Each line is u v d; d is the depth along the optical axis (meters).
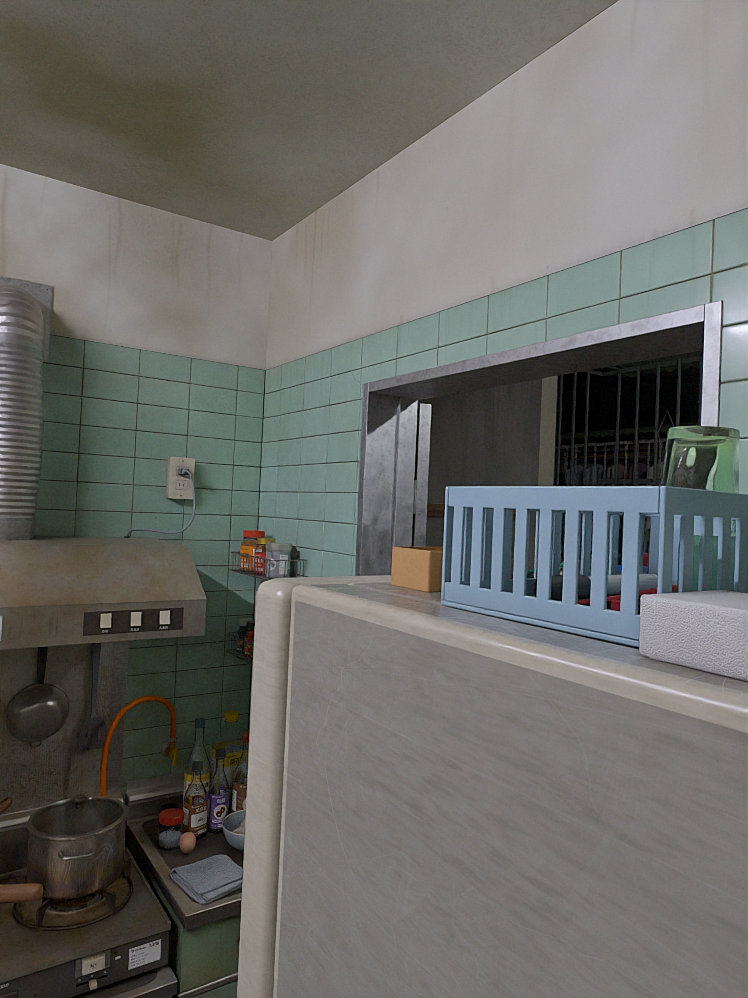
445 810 0.325
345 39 1.249
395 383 1.593
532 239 1.261
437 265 1.492
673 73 1.035
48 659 1.852
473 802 0.310
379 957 0.363
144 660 1.999
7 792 1.798
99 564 1.542
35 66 1.368
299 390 2.005
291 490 2.017
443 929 0.322
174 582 1.588
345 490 1.763
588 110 1.167
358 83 1.377
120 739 1.958
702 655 0.249
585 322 1.149
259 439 2.201
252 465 2.188
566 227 1.195
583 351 1.178
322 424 1.881
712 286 0.968
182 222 2.054
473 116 1.416
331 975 0.401
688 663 0.254
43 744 1.846
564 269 1.195
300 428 1.988
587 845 0.258
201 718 2.008
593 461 6.338
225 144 1.634
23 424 1.629
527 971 0.279
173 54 1.312
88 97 1.466
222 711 2.137
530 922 0.279
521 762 0.287
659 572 0.284
